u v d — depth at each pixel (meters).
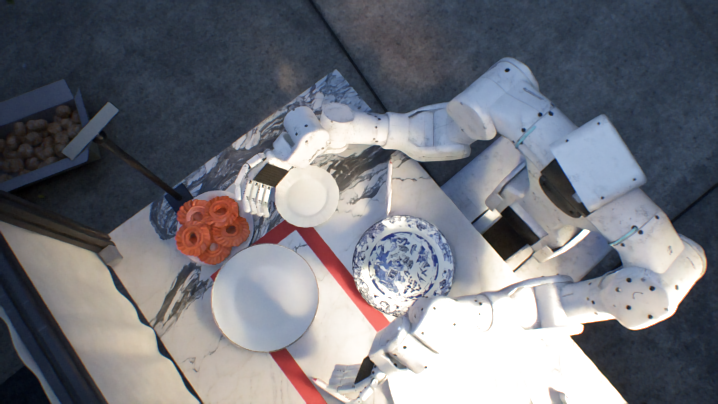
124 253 1.410
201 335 1.353
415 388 1.305
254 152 1.473
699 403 1.944
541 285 1.172
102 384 0.951
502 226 1.458
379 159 1.460
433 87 2.278
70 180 2.207
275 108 2.268
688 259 0.932
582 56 2.301
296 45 2.341
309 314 1.345
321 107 1.502
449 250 1.369
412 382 1.309
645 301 0.932
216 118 2.262
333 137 1.271
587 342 2.006
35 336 0.814
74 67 2.337
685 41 2.310
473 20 2.354
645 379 1.969
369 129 1.276
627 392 1.959
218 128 2.251
